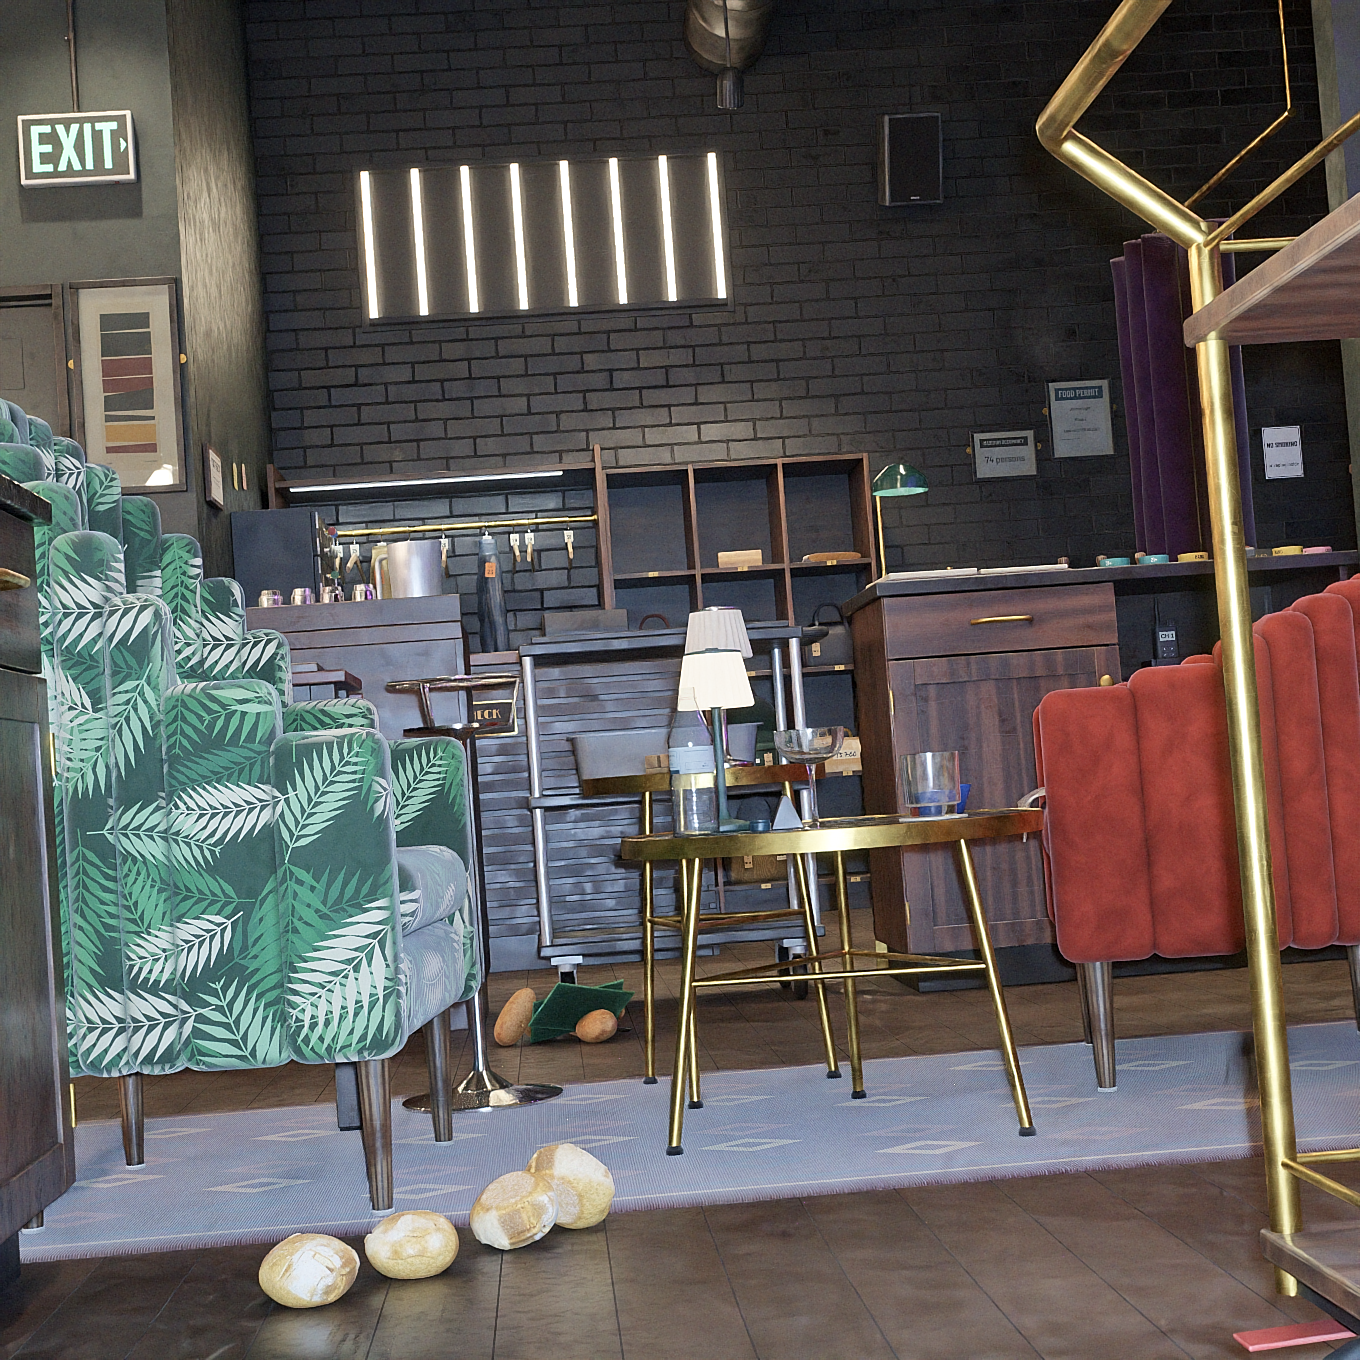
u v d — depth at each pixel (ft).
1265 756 10.207
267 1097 12.764
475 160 27.177
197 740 8.539
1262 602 17.669
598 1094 11.790
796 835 9.202
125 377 20.392
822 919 24.498
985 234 27.754
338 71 27.322
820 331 27.549
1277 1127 4.672
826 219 27.629
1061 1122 9.830
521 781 20.556
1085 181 27.875
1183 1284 6.786
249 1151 10.683
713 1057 13.114
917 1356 6.183
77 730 8.598
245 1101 12.659
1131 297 21.996
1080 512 27.645
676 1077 9.742
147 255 20.501
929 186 26.811
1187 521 21.464
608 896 20.599
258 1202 9.284
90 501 10.413
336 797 8.508
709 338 27.452
